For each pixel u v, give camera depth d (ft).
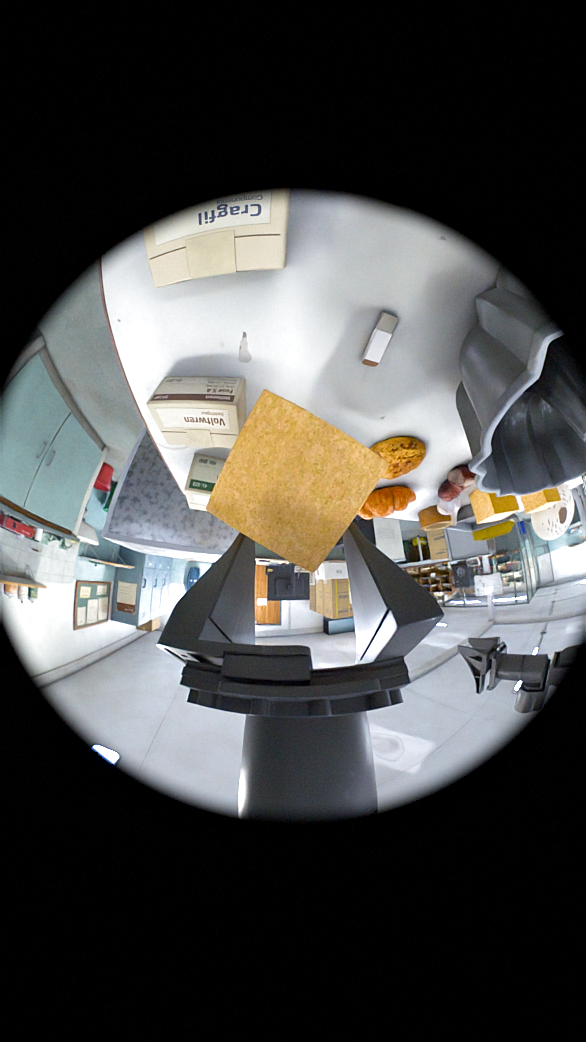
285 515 0.316
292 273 0.218
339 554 6.361
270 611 12.431
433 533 9.912
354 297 0.259
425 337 0.313
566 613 2.934
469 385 0.271
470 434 0.341
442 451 0.734
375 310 0.280
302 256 0.183
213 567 0.279
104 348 1.555
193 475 0.735
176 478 0.981
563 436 0.284
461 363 0.275
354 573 0.326
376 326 0.312
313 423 0.277
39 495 1.683
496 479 0.427
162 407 0.390
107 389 2.268
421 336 0.314
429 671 5.099
